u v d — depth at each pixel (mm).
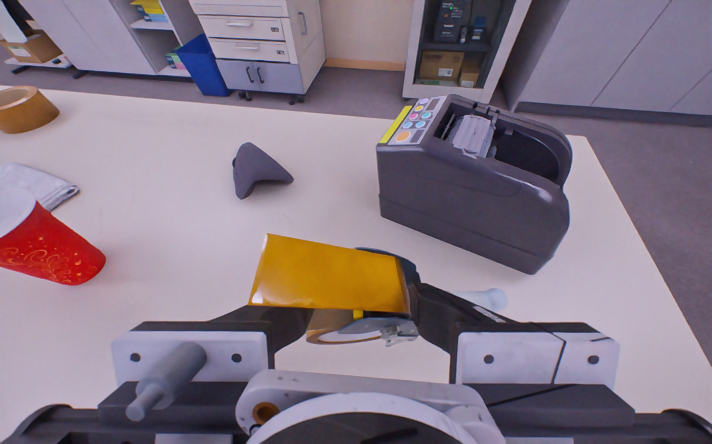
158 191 405
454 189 263
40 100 516
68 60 2229
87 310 294
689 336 263
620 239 333
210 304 295
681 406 229
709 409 228
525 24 1748
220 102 1982
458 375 73
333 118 515
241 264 324
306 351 263
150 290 307
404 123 291
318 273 128
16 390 249
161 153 461
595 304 284
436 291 130
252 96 2025
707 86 1441
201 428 64
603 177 400
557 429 63
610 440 61
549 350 69
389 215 350
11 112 484
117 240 351
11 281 318
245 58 1704
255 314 104
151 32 2025
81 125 522
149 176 426
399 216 341
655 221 1227
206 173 427
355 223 358
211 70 1850
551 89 1603
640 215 1250
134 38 1919
